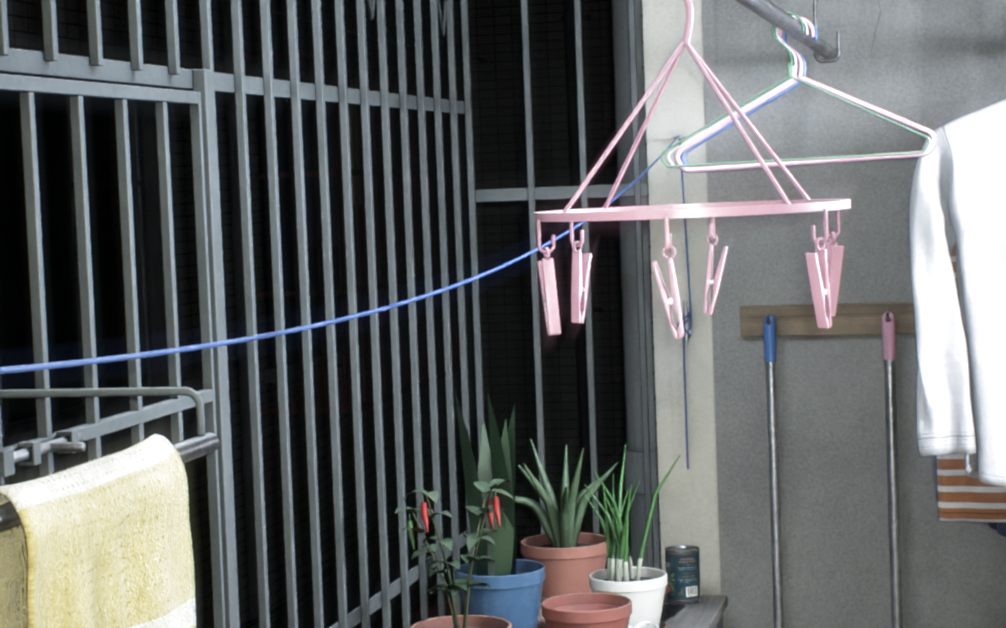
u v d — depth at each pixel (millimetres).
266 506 8958
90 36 2326
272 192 2893
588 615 3248
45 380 2168
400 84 3551
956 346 3309
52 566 1511
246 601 8694
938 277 3304
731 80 3915
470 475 3506
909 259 3856
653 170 3967
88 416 2287
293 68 2993
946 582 3880
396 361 3466
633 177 4375
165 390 1855
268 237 9432
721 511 3976
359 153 9306
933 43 3819
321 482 9697
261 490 2805
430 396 3696
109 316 7712
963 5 3802
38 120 7113
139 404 2404
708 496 3983
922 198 3305
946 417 3330
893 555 3841
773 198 3911
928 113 3830
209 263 2639
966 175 3287
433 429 3699
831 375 3906
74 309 7352
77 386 7361
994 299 3299
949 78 3816
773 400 3881
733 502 3969
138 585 1667
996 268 3297
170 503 1711
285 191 9676
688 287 3945
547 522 3825
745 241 3929
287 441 2913
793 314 3900
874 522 3905
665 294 1799
